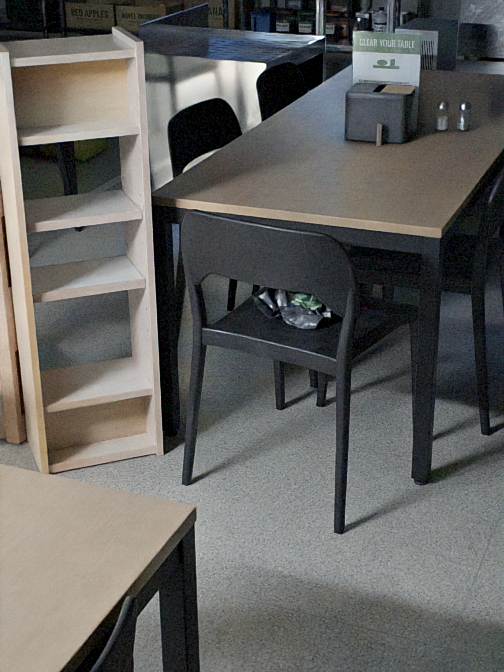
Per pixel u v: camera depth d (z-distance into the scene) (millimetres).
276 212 3025
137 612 1632
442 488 3171
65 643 1472
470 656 2551
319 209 3022
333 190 3168
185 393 3701
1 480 1829
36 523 1718
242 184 3229
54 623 1508
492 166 3389
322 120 3863
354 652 2567
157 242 3200
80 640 1477
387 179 3253
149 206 3048
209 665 2535
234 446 3392
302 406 3611
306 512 3072
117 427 3388
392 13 7301
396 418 3533
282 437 3436
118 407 3365
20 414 3391
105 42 2976
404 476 3230
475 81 4359
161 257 3213
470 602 2722
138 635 2629
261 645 2592
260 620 2671
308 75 5143
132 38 2918
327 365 2879
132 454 3326
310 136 3681
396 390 3701
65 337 4102
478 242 3207
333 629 2639
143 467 3291
